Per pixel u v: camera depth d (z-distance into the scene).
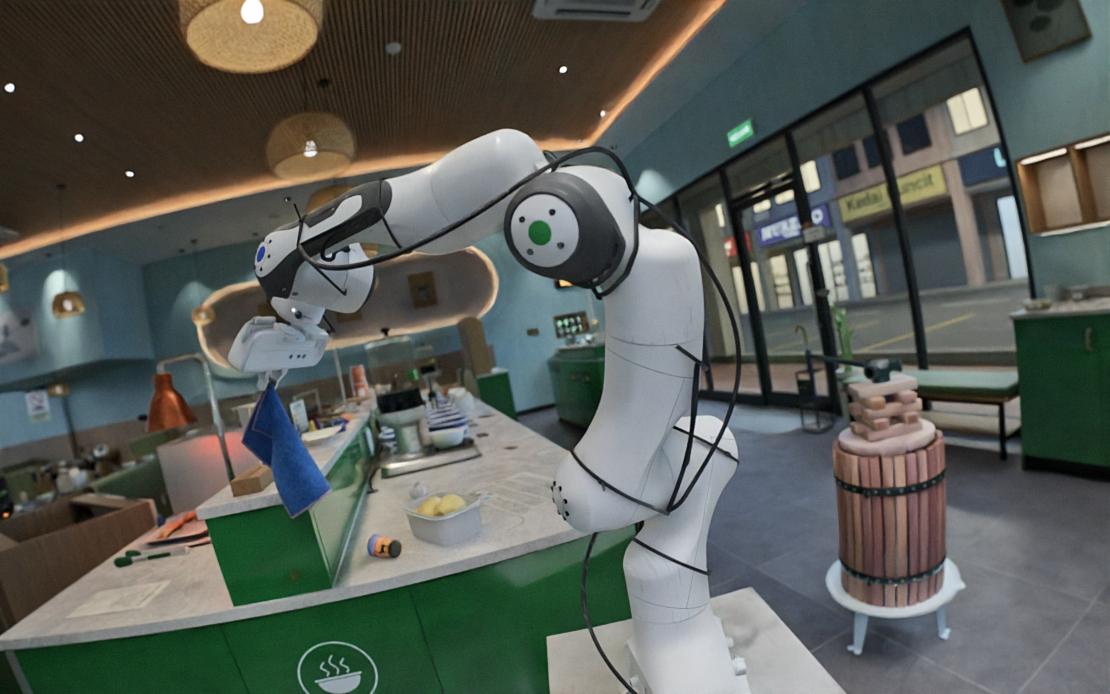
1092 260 1.893
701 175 5.308
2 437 5.394
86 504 1.551
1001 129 2.233
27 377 4.612
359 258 0.700
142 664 0.711
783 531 2.327
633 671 0.635
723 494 3.017
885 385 1.320
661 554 0.593
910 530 1.220
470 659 0.899
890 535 1.247
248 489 0.816
